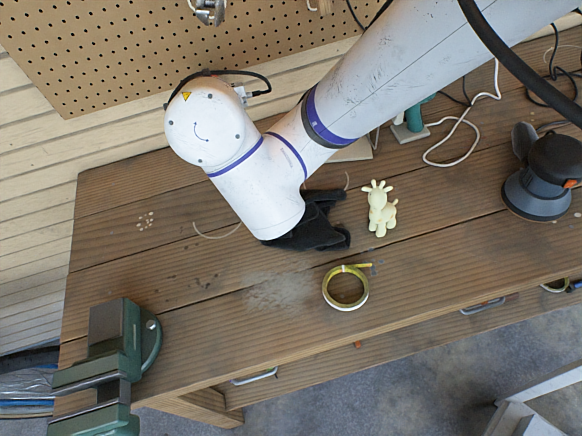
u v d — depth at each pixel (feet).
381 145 2.860
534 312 4.059
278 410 4.612
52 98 2.556
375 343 4.128
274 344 2.136
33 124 2.786
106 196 2.996
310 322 2.176
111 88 2.604
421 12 0.990
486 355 4.603
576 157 2.022
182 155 1.504
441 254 2.290
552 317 4.732
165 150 3.197
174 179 2.988
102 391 1.924
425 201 2.518
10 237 3.675
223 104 1.436
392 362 4.722
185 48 2.511
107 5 2.195
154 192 2.941
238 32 2.514
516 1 0.813
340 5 2.541
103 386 1.938
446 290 2.161
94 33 2.297
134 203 2.910
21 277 4.183
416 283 2.211
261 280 2.371
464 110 2.934
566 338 4.577
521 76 0.521
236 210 1.830
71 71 2.444
